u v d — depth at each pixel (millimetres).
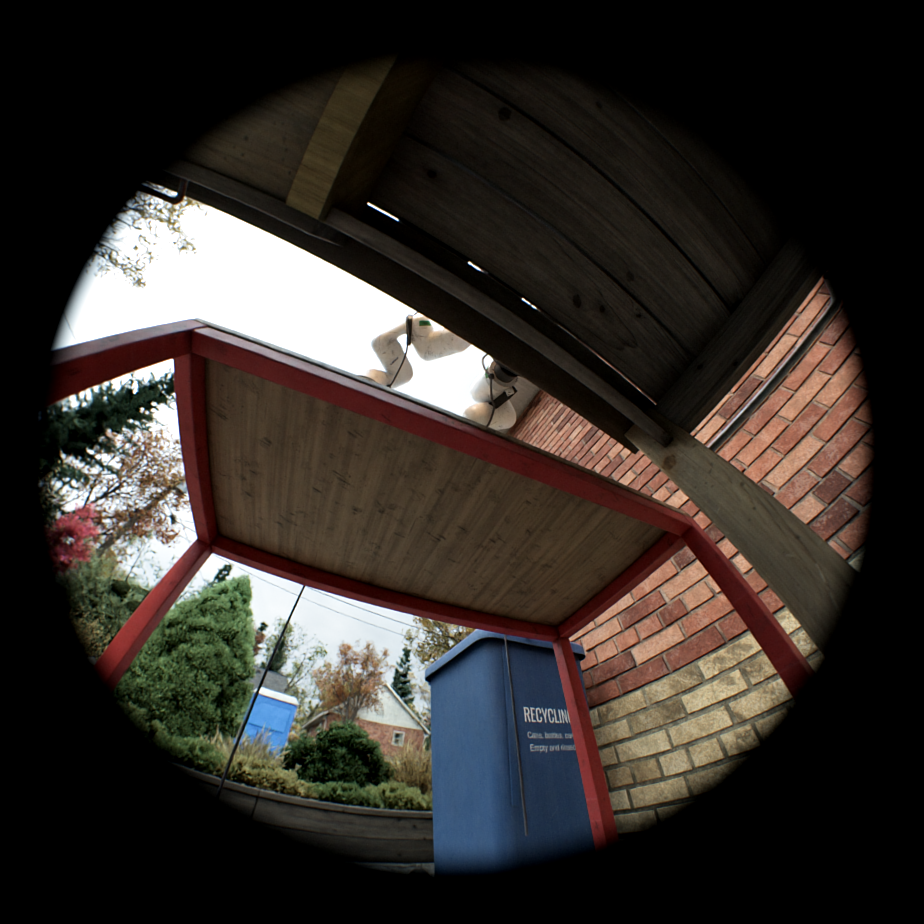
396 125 258
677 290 376
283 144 219
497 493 435
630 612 1062
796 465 726
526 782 611
